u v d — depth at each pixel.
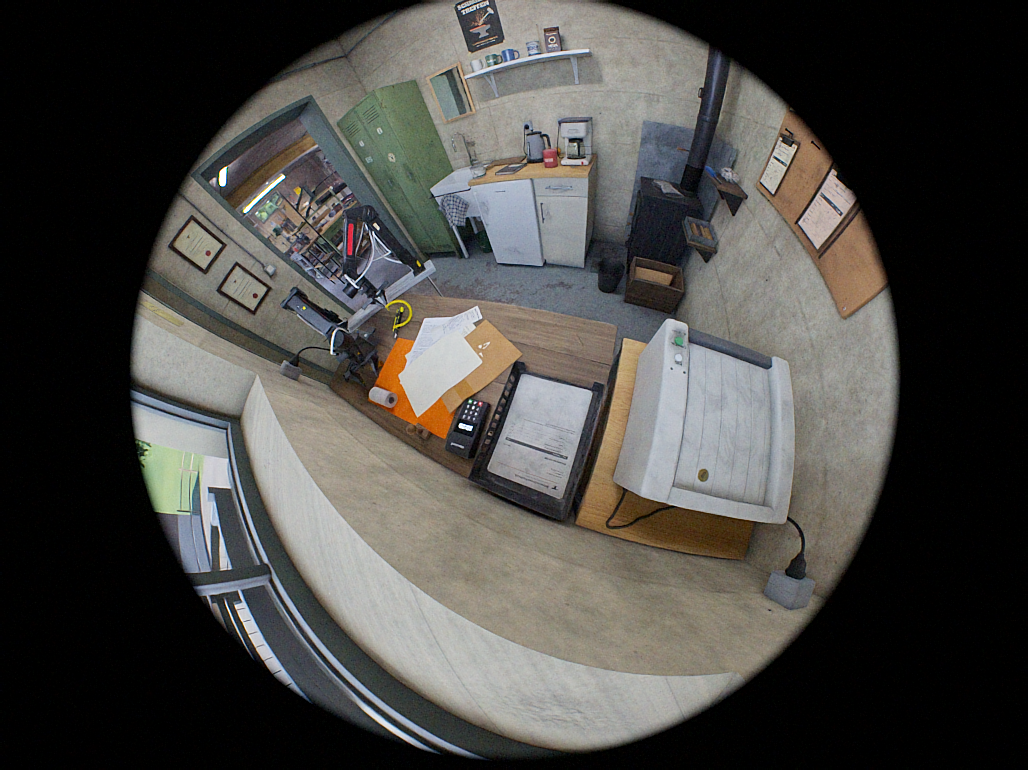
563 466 0.478
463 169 1.416
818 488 0.153
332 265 3.519
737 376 0.307
